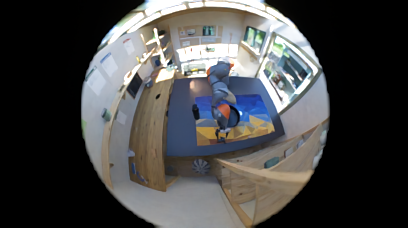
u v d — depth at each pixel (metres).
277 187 0.083
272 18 0.423
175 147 0.834
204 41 1.876
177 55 2.255
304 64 0.818
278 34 0.551
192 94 1.173
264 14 0.427
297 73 1.383
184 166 1.467
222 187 0.682
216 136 0.822
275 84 2.539
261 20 0.674
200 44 1.984
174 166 1.304
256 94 1.195
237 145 0.844
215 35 1.735
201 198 0.513
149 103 1.126
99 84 0.324
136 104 1.107
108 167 0.243
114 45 0.341
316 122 0.318
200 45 2.016
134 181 0.549
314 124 0.351
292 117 0.784
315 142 0.166
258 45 3.627
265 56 1.139
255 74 1.673
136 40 0.740
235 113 1.024
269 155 0.498
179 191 0.654
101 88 0.368
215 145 0.852
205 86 1.247
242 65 2.197
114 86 0.586
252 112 1.038
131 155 0.671
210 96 1.154
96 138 0.267
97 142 0.268
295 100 0.702
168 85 1.293
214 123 0.970
